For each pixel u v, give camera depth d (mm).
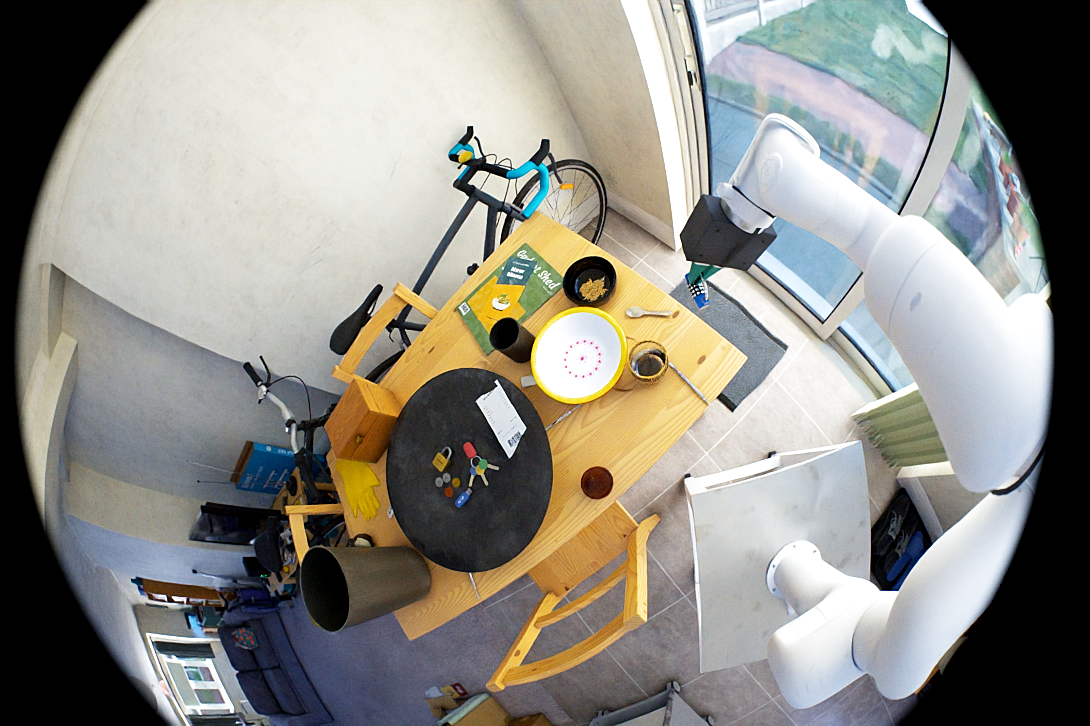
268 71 476
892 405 603
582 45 750
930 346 71
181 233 594
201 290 773
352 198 994
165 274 613
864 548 323
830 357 1013
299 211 892
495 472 698
